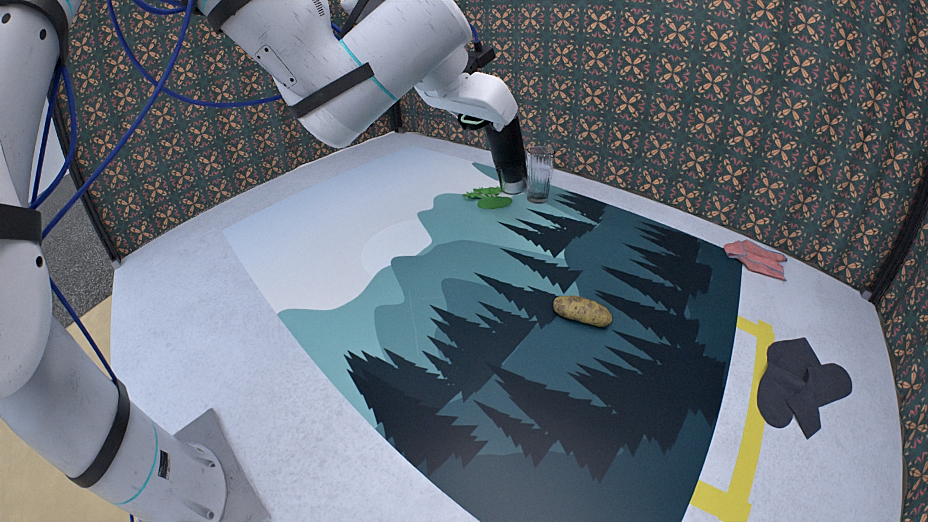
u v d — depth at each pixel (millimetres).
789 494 234
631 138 844
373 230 779
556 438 374
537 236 738
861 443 233
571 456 352
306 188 1009
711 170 729
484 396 430
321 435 377
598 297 576
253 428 373
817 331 440
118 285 616
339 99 311
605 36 751
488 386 443
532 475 337
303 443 365
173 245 769
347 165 1151
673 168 798
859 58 317
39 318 85
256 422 381
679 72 670
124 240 719
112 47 482
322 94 301
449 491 324
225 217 885
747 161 646
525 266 654
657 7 616
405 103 1383
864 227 462
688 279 600
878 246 430
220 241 772
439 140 1330
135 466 172
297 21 247
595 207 843
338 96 309
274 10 230
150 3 512
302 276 645
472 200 884
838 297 500
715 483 286
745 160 647
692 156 755
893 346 330
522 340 507
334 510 297
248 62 868
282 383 439
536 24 845
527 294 590
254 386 430
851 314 451
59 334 139
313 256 701
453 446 372
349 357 484
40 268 90
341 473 337
